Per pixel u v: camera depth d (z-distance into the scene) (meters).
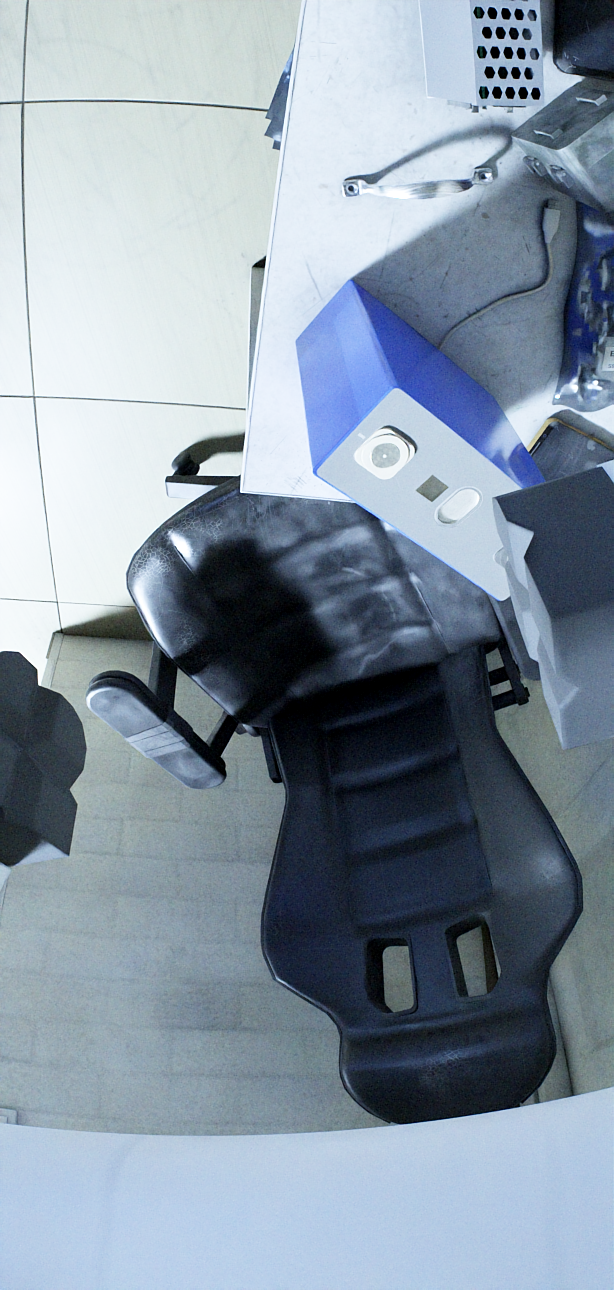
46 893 1.299
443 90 0.343
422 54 0.360
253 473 0.615
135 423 1.377
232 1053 1.121
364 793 1.119
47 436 1.385
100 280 1.149
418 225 0.455
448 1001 0.865
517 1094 0.736
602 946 1.043
